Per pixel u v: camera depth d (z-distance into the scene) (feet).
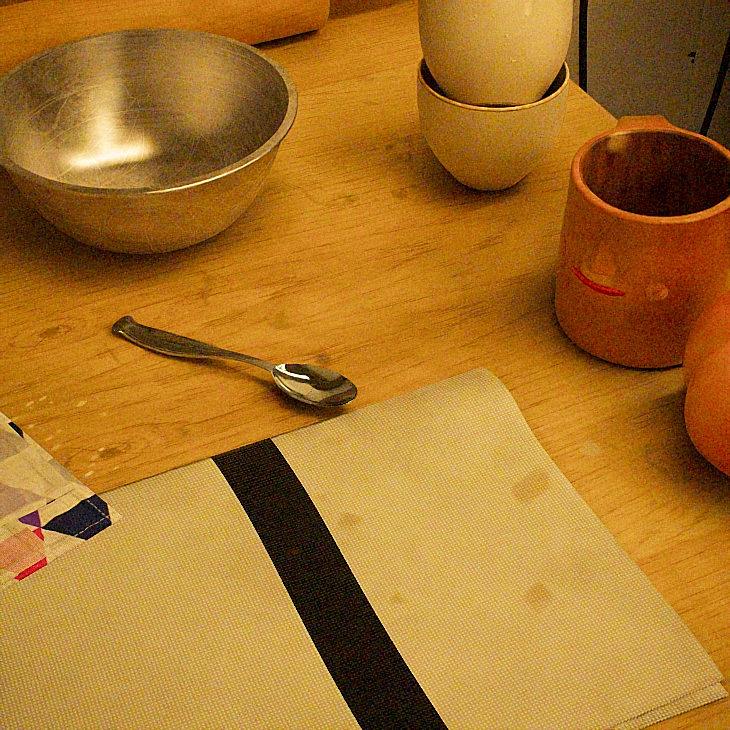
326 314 2.479
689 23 4.076
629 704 1.862
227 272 2.570
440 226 2.669
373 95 3.018
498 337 2.430
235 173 2.419
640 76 4.115
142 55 2.791
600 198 2.426
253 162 2.436
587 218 2.243
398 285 2.538
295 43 3.185
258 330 2.449
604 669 1.904
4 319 2.476
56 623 1.972
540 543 2.070
